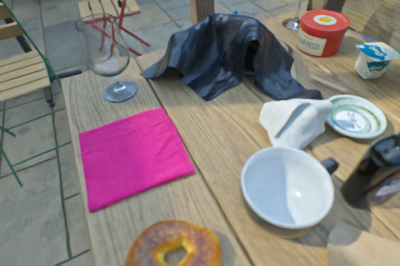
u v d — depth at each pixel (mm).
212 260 268
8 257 1059
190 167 367
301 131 371
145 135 416
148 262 263
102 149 400
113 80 529
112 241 308
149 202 341
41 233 1121
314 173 306
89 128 438
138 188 345
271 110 396
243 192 276
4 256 1062
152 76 519
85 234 1110
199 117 445
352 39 600
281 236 270
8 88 1088
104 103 481
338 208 323
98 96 496
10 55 2179
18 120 1623
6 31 913
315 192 308
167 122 436
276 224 251
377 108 409
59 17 2666
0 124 1604
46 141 1491
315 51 546
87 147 403
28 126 1582
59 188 1273
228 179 359
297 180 331
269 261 285
